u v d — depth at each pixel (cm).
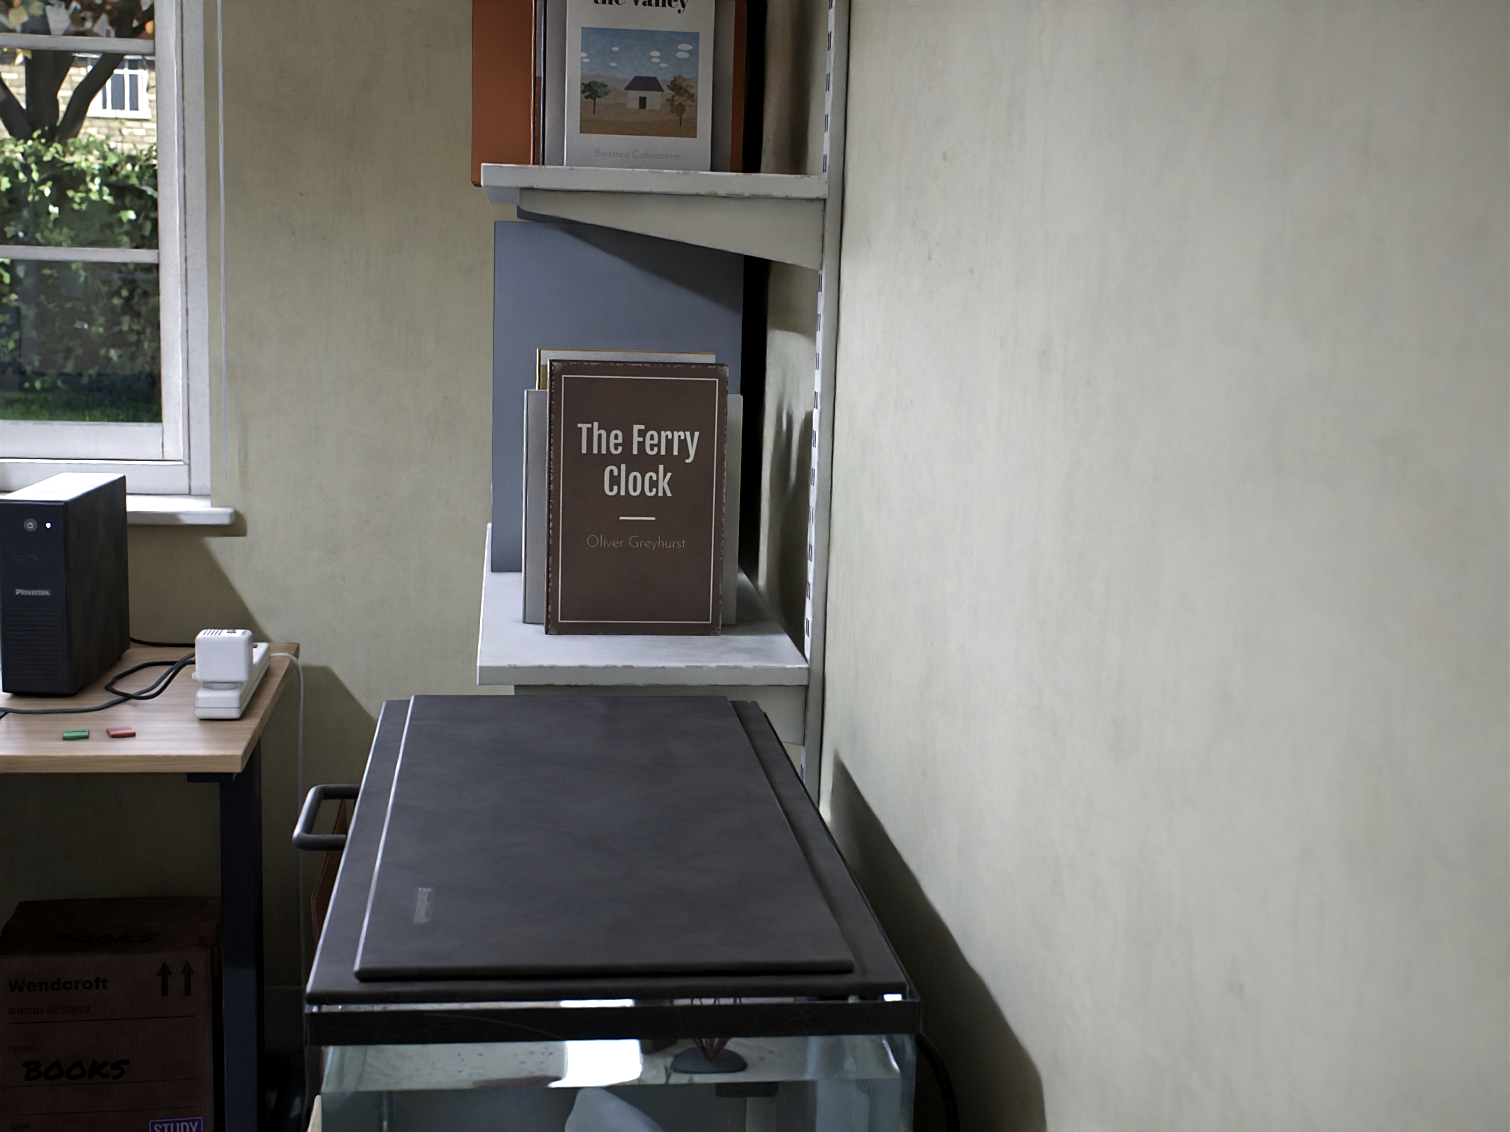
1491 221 52.9
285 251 311.3
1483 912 53.0
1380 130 59.7
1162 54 79.8
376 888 105.5
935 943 119.8
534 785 126.4
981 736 108.8
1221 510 72.7
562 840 115.0
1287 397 66.6
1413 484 57.3
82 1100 292.0
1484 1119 52.8
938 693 119.7
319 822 328.3
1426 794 56.3
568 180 151.1
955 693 115.2
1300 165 65.7
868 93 145.2
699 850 114.0
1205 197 74.7
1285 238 67.0
